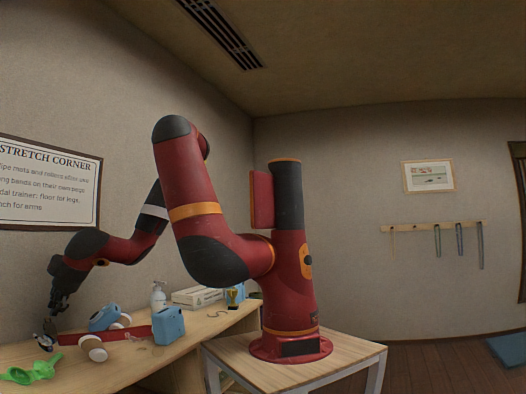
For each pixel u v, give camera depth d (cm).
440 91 185.9
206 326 88.7
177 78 146.7
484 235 175.9
